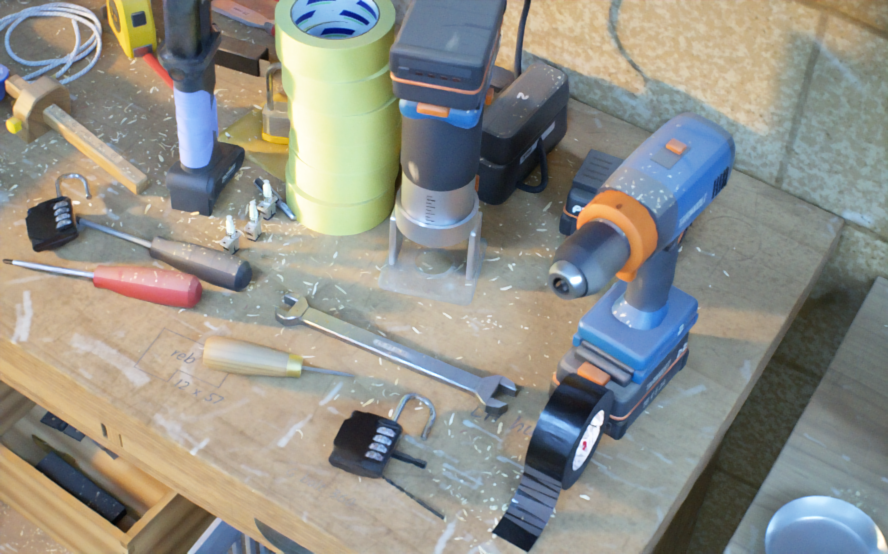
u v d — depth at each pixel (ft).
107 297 4.119
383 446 3.706
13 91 4.599
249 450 3.763
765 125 4.526
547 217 4.477
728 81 4.503
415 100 3.656
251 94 4.825
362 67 3.934
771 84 4.415
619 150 4.733
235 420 3.831
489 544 3.599
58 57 4.920
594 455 3.824
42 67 4.875
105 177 4.486
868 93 4.227
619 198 3.326
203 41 4.004
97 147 4.464
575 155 4.699
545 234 4.422
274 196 4.377
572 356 3.852
